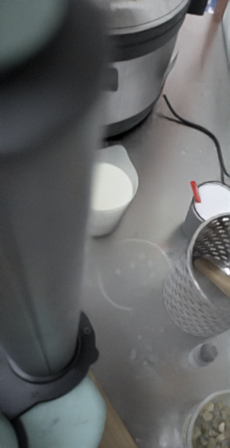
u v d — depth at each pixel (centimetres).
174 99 82.7
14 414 36.8
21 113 7.2
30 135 7.1
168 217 71.6
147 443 56.6
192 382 61.6
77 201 10.7
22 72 7.5
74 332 28.5
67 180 9.2
